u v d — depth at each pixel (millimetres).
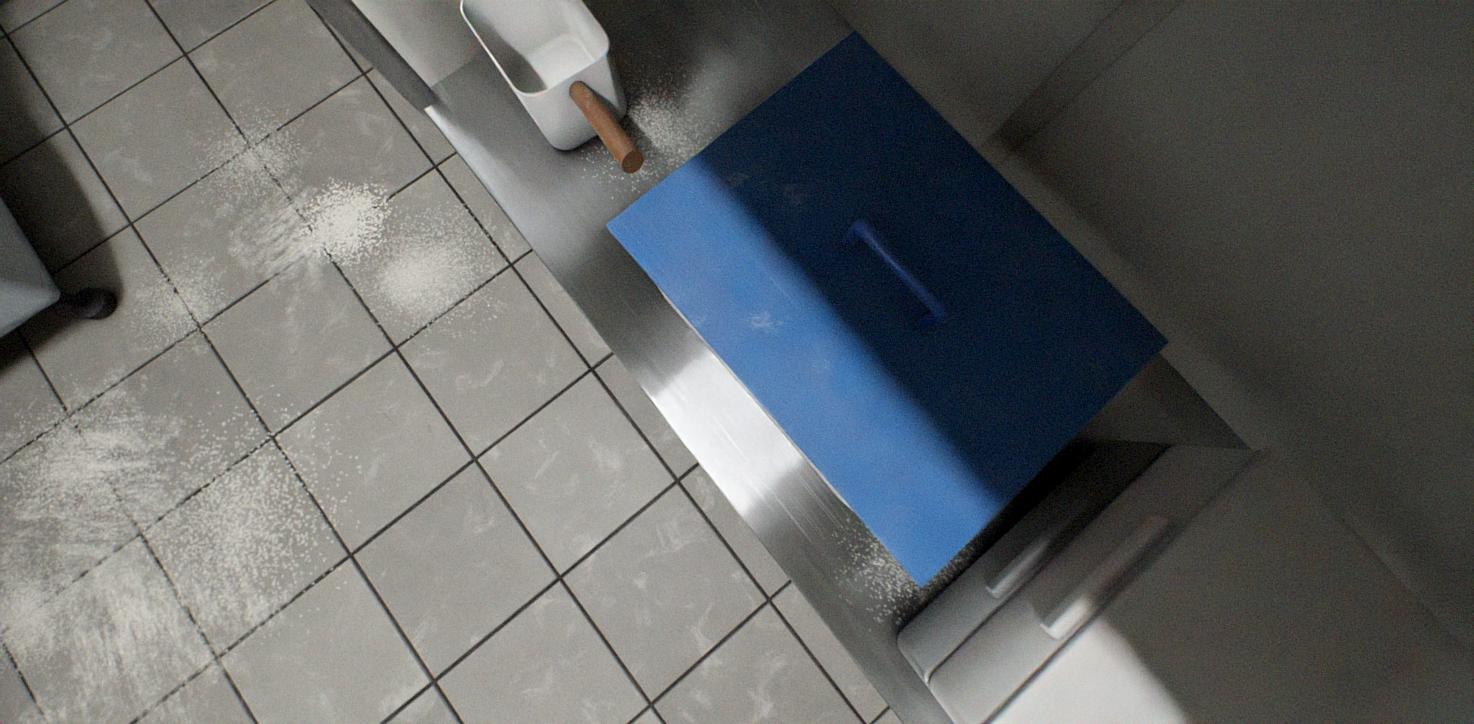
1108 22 376
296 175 783
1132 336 310
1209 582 313
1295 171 344
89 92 798
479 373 737
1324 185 336
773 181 322
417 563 693
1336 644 308
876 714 673
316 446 716
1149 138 408
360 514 702
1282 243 379
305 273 757
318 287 754
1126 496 382
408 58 572
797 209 319
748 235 316
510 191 503
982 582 412
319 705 662
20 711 654
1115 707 300
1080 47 404
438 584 689
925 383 302
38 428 713
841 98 333
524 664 674
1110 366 306
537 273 764
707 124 519
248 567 688
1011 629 348
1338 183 330
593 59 522
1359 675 305
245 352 736
